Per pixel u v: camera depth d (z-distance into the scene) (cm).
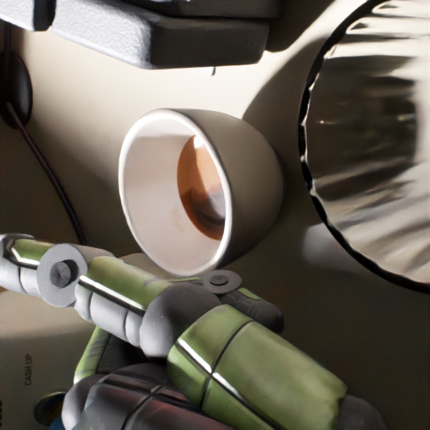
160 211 29.7
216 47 25.1
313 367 13.4
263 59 28.5
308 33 26.4
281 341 14.0
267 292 31.3
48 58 42.3
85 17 24.1
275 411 12.5
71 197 43.8
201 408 13.1
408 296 25.4
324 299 28.7
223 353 13.4
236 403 12.7
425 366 25.4
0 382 29.8
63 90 41.7
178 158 29.6
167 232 29.3
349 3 24.7
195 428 12.8
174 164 29.7
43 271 16.3
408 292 25.3
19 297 31.1
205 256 27.6
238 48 26.0
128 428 13.3
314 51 26.3
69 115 41.8
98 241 42.3
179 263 27.7
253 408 12.6
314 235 28.3
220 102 31.1
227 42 25.4
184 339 14.0
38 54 43.2
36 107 44.9
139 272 15.7
